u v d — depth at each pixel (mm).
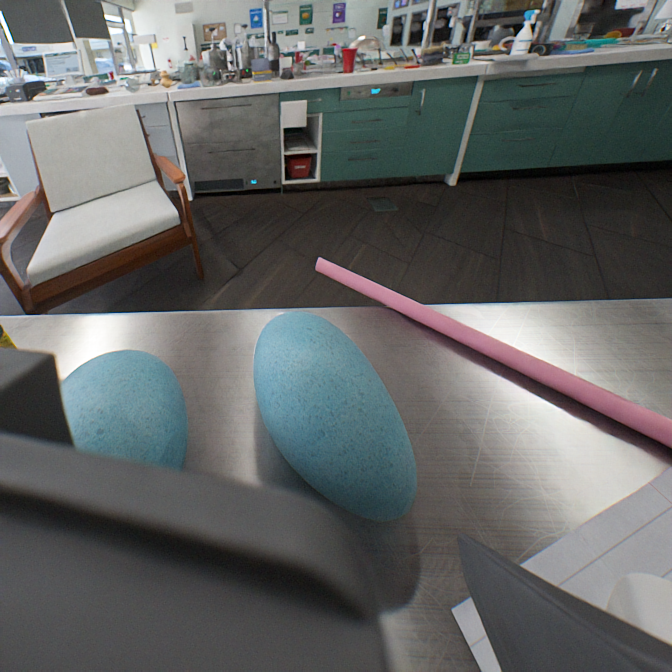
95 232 968
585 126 1598
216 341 174
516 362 141
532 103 1555
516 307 177
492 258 1201
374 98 1574
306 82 1532
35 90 1776
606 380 138
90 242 922
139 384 111
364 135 1669
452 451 120
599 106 1548
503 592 54
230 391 148
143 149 1467
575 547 95
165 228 1040
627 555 93
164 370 124
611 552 93
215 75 1813
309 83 1533
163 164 1297
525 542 97
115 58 6763
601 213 1407
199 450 127
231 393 147
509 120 1601
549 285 1054
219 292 1165
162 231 1040
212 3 7985
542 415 128
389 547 99
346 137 1679
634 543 95
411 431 127
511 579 51
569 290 1027
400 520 104
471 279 1111
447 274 1144
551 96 1535
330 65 1990
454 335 158
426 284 1109
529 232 1327
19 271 1401
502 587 54
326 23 8085
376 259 1257
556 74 1498
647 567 90
